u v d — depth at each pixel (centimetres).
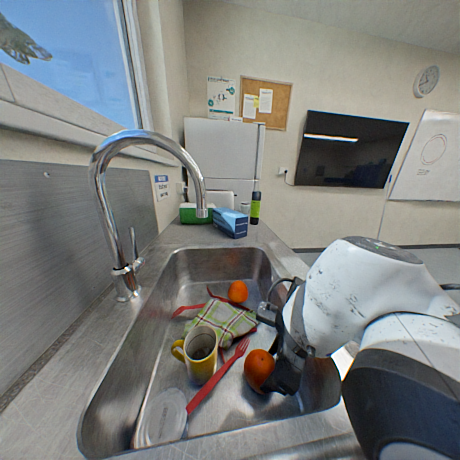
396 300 14.3
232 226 67.1
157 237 66.7
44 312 23.5
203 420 27.8
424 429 7.3
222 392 31.5
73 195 28.4
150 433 24.0
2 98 25.5
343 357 24.3
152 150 84.0
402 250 15.3
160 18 74.2
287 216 212.1
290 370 21.9
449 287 14.1
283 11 132.5
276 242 67.2
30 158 22.0
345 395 11.2
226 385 32.6
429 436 7.1
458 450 6.5
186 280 61.4
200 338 37.3
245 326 43.5
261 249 60.1
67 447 15.4
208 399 30.5
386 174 201.6
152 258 49.8
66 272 27.0
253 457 15.3
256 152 117.7
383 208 219.1
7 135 19.6
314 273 19.4
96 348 24.0
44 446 15.4
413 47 158.8
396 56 159.6
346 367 23.1
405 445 7.5
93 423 18.7
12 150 20.1
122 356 24.9
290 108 163.3
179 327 44.4
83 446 15.9
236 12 130.4
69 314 27.5
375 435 8.5
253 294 58.2
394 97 174.4
